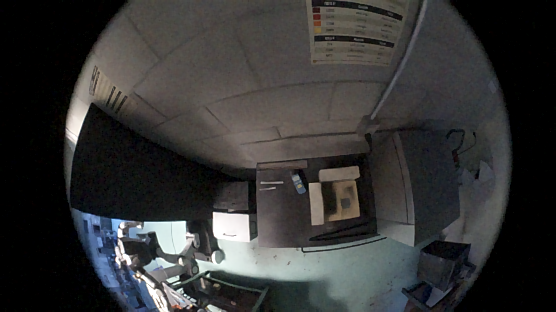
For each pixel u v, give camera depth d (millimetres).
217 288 1032
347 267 1209
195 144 619
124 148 318
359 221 705
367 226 684
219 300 1017
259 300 889
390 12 102
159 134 465
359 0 103
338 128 564
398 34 143
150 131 425
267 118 475
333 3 122
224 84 302
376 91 336
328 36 194
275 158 847
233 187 906
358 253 1249
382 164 567
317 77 306
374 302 886
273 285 1244
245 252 1442
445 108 322
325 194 763
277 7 139
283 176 867
